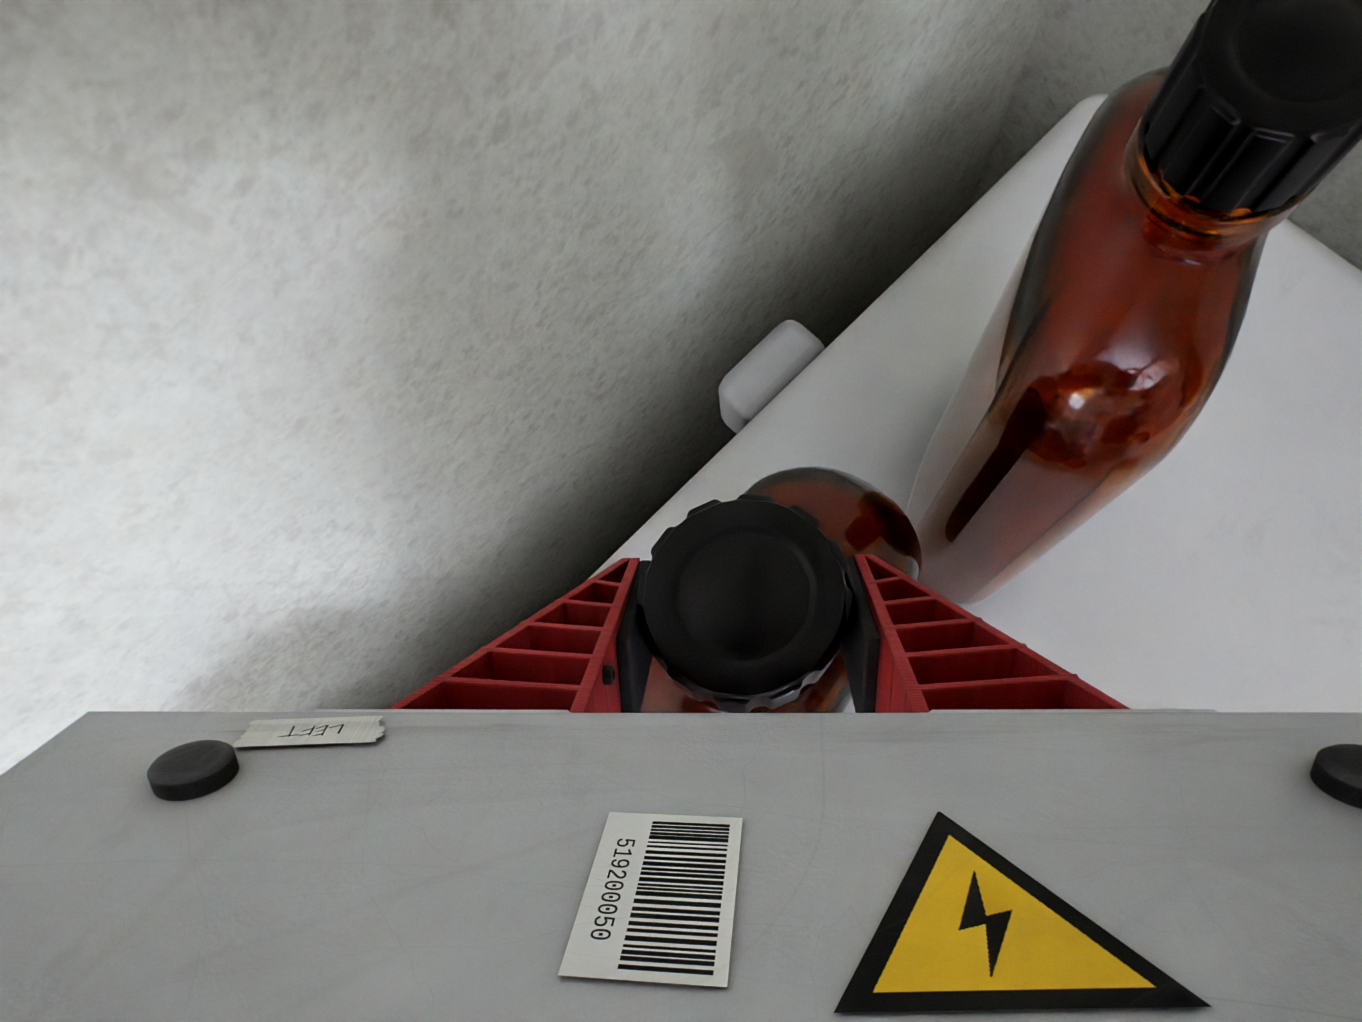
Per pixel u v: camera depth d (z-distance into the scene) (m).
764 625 0.123
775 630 0.124
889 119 0.394
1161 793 0.058
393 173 0.216
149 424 0.218
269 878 0.054
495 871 0.054
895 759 0.063
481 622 0.486
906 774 0.061
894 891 0.050
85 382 0.197
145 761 0.067
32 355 0.183
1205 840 0.053
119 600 0.258
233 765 0.064
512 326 0.301
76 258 0.175
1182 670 0.320
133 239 0.181
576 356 0.348
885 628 0.116
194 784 0.062
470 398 0.315
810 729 0.067
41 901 0.053
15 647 0.241
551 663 0.113
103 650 0.269
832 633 0.123
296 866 0.055
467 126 0.222
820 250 0.447
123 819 0.060
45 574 0.230
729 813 0.058
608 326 0.348
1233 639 0.319
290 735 0.069
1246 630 0.319
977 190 0.561
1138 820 0.055
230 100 0.174
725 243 0.368
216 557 0.276
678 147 0.294
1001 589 0.331
